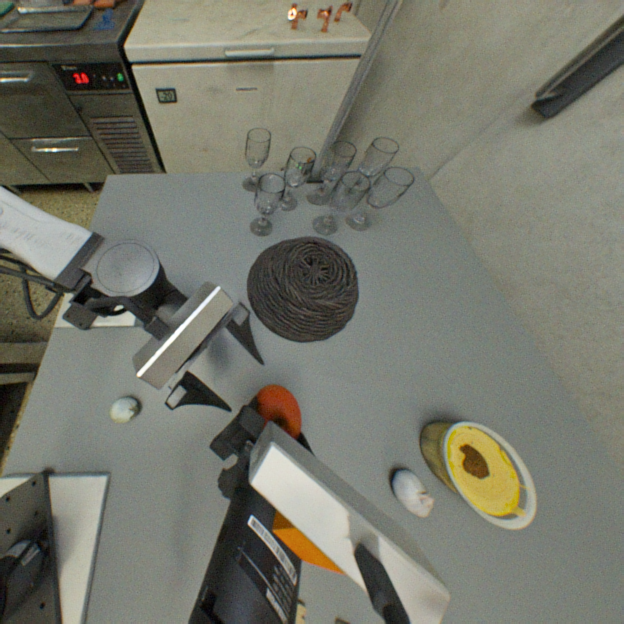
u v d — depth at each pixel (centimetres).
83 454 36.1
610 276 41.3
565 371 47.2
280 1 108.0
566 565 29.7
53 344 44.5
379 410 38.4
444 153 78.4
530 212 51.8
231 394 39.8
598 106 42.0
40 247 20.2
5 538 30.0
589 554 30.2
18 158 128.8
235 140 122.8
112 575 29.9
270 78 96.3
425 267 51.7
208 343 19.8
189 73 93.7
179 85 97.6
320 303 35.0
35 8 99.4
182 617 28.1
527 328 53.0
